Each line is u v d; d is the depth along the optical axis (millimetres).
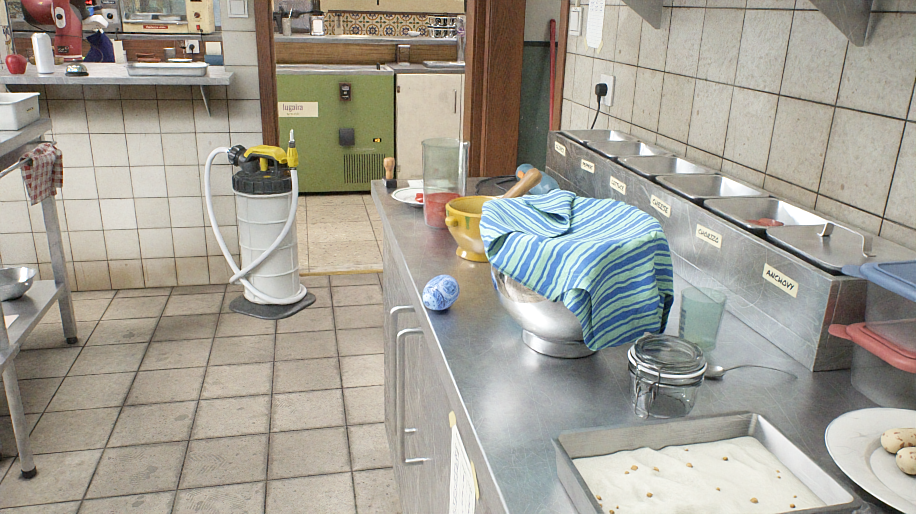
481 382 889
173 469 2143
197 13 4912
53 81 2835
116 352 2830
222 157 3329
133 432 2318
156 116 3210
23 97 2576
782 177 1327
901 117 1058
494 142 3455
